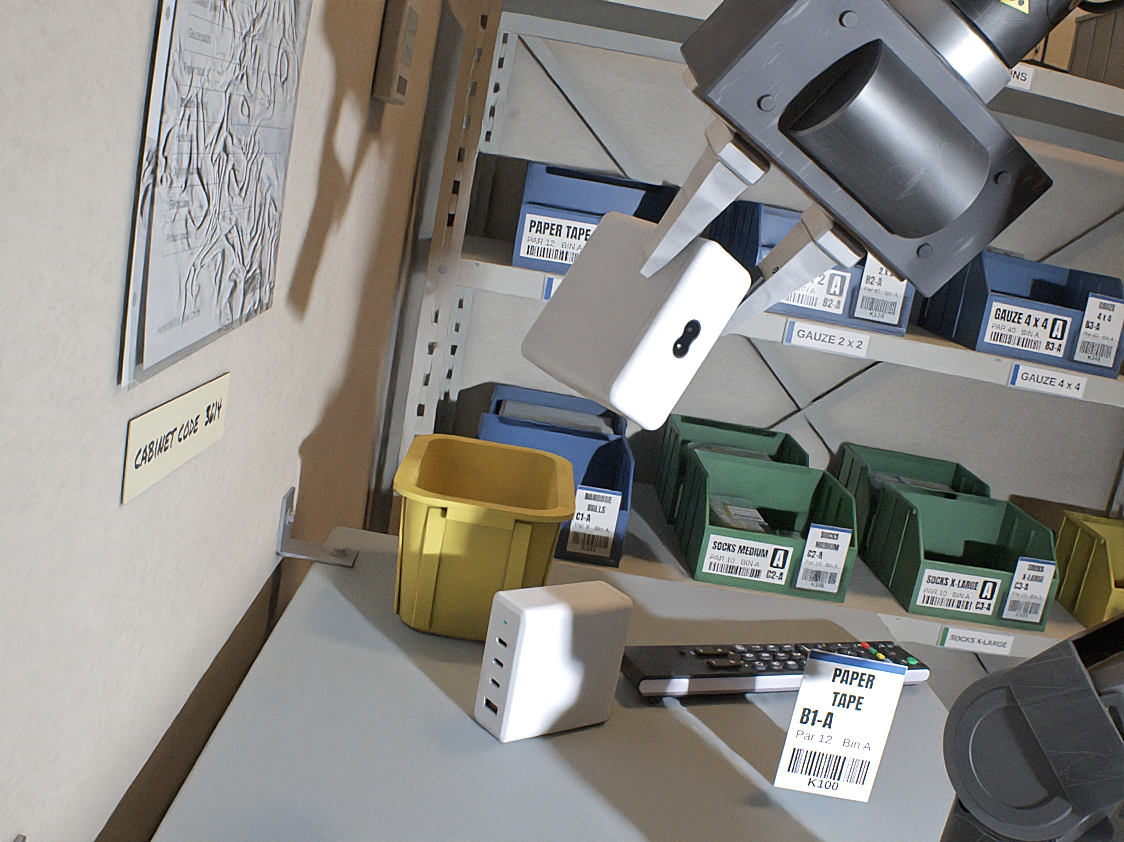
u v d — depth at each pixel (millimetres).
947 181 402
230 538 657
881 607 1407
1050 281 1504
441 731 604
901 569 1447
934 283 451
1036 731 365
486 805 539
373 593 776
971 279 1371
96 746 455
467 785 554
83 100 338
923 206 408
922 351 1307
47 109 314
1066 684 358
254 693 605
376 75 870
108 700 465
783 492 1570
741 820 565
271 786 519
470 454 841
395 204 1147
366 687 638
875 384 1810
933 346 1305
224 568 653
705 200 448
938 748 684
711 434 1781
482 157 1720
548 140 1716
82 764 440
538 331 506
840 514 1464
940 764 662
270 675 629
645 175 1730
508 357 1793
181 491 535
